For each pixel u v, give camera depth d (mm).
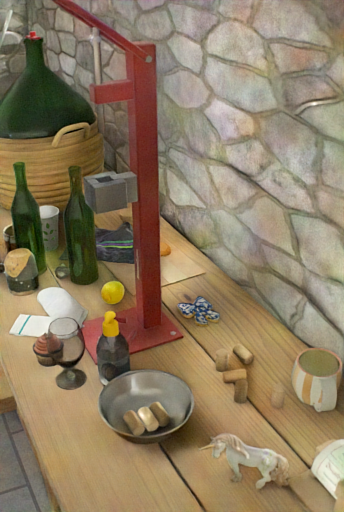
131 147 1061
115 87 968
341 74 917
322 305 1128
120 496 873
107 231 1674
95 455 950
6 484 1820
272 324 1268
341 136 960
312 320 1172
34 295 1389
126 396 1050
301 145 1069
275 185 1182
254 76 1149
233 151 1300
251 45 1129
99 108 984
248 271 1369
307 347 1193
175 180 1621
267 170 1195
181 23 1365
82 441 978
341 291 1063
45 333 1153
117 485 893
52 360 1146
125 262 1508
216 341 1221
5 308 1341
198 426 1006
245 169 1273
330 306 1105
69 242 1624
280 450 949
